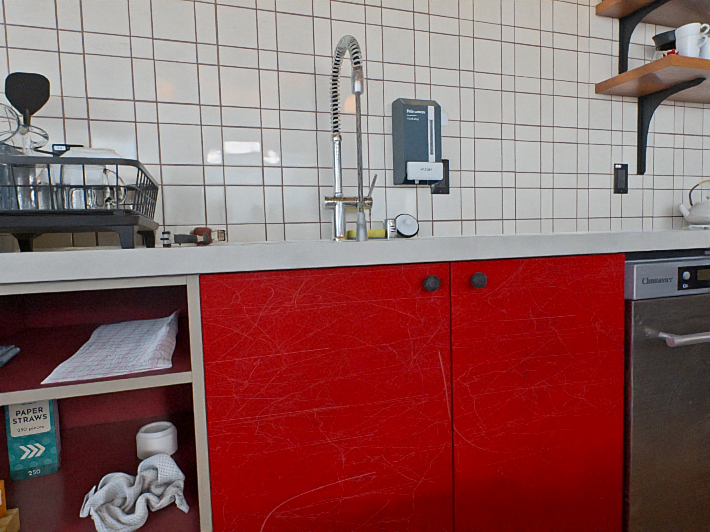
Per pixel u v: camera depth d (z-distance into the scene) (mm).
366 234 1190
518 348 941
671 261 1054
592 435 1019
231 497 768
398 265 843
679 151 1921
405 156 1411
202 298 735
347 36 1198
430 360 876
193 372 737
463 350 898
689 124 1932
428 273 864
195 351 736
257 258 735
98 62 1218
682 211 1820
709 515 1140
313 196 1427
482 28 1586
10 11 1150
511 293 928
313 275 792
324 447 816
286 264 751
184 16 1280
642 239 1001
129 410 1263
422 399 875
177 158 1294
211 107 1316
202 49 1299
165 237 905
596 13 1732
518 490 961
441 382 886
